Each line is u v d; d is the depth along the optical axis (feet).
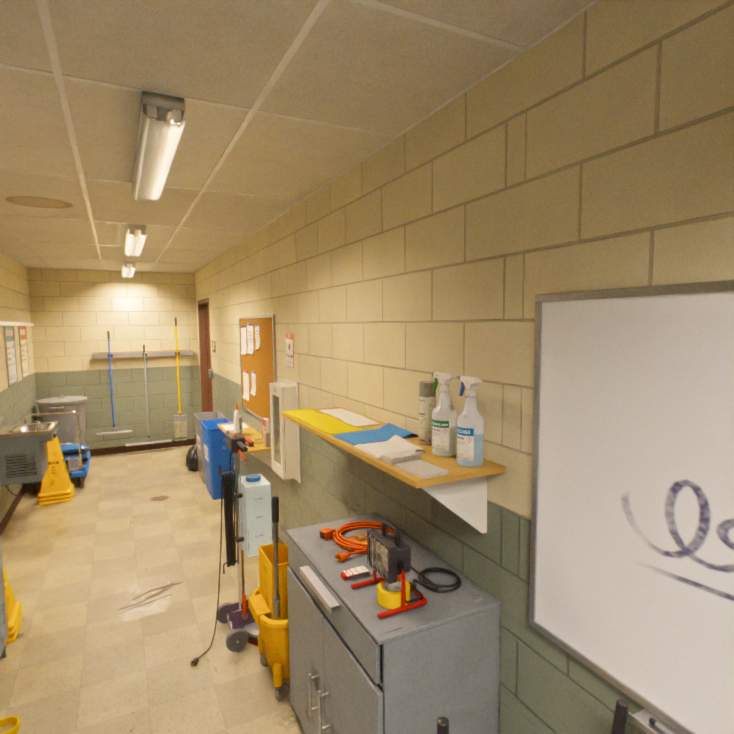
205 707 7.917
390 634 4.921
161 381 24.454
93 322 22.964
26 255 18.028
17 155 7.539
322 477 10.270
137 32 4.416
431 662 5.125
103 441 23.528
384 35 4.502
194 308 24.872
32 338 21.968
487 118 5.304
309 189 9.614
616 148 3.983
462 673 5.323
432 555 6.584
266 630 7.964
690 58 3.448
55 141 6.987
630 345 3.918
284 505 12.836
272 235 12.561
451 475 5.022
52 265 21.033
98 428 23.392
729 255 3.294
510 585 5.356
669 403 3.664
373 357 7.949
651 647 3.890
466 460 5.285
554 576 4.742
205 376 24.728
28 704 8.020
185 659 9.061
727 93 3.255
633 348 3.897
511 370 5.175
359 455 5.949
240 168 8.280
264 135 6.849
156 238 14.814
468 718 5.410
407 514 7.241
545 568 4.839
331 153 7.600
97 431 23.383
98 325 23.063
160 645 9.466
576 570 4.505
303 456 11.284
